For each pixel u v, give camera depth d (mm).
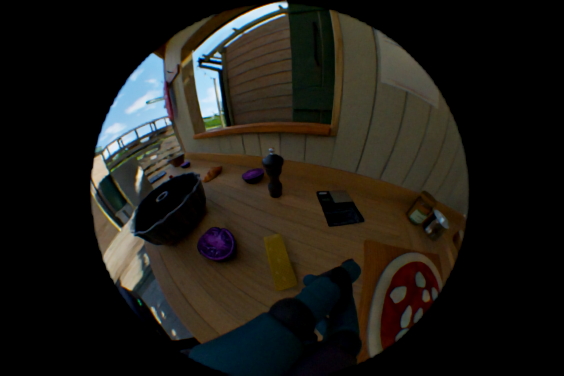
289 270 159
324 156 341
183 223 191
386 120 184
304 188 359
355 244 193
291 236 225
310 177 399
